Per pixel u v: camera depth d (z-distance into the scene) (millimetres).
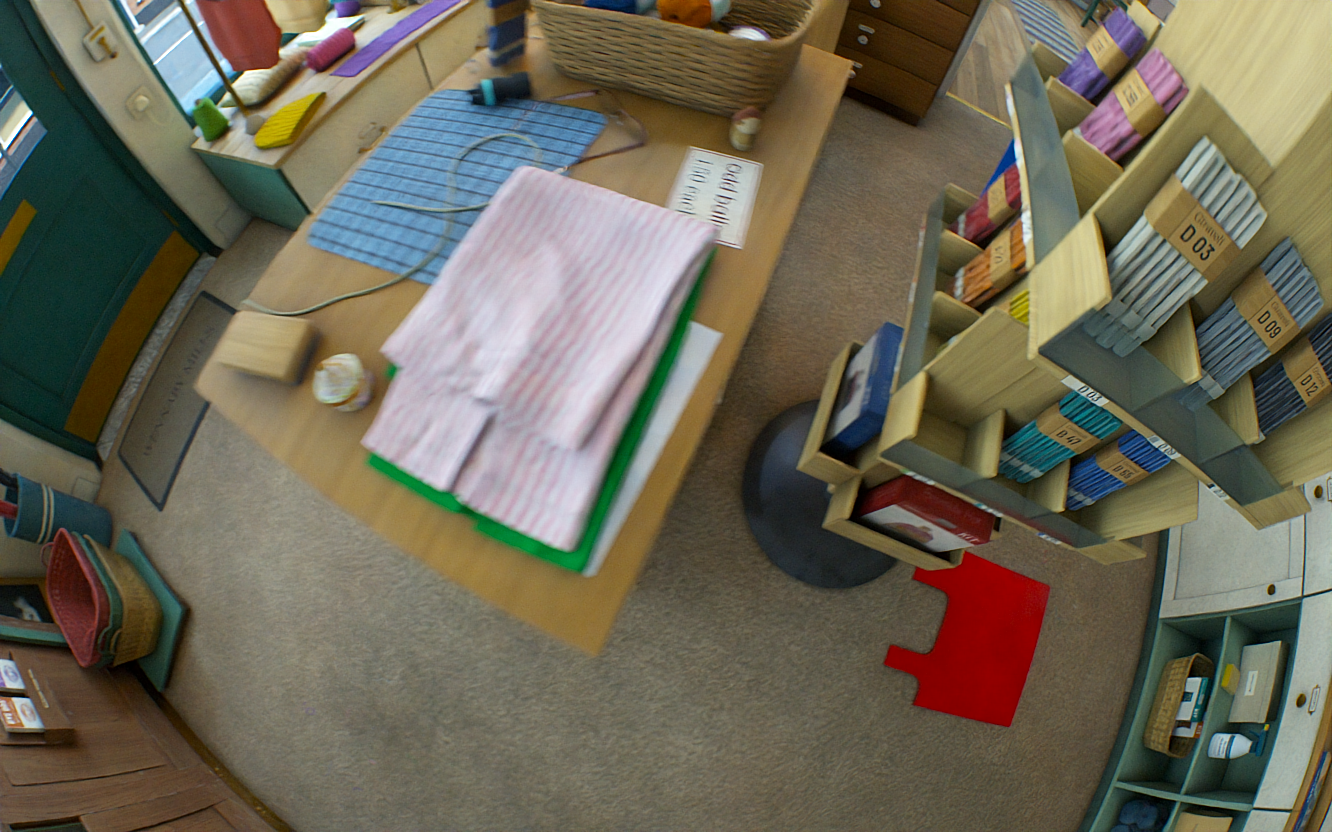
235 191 1236
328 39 1052
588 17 461
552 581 362
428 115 553
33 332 691
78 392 950
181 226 1212
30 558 676
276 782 795
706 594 1050
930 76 1400
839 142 1590
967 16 1104
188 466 1095
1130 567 1045
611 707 954
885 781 877
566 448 368
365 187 505
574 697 960
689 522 1107
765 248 478
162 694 822
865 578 1047
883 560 1055
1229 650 571
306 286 456
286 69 1057
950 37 1214
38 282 663
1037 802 800
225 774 749
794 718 947
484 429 393
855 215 1454
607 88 573
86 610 703
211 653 906
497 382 383
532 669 979
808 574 1048
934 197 1517
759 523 1088
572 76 572
